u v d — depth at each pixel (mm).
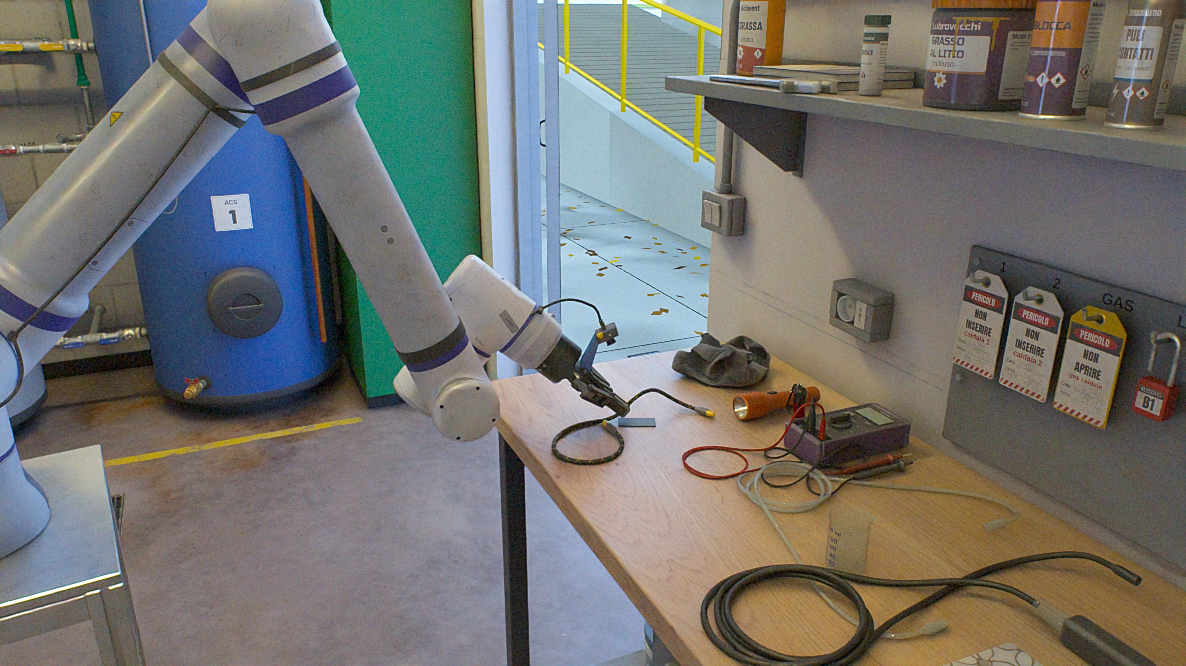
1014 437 1245
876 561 1112
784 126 1585
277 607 2430
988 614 1014
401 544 2721
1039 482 1216
